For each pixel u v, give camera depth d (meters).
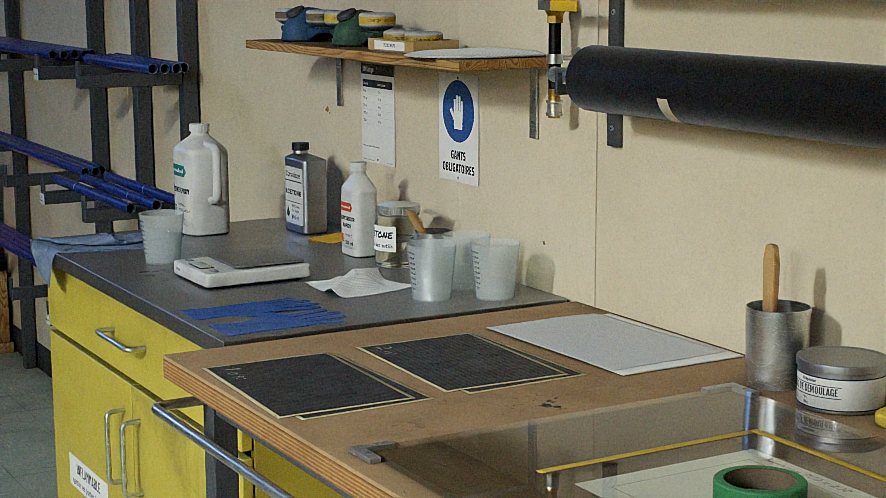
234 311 2.698
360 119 3.462
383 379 2.255
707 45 2.423
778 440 1.933
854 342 2.207
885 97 1.914
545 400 2.145
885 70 1.949
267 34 3.853
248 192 4.048
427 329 2.565
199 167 3.423
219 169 3.402
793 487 1.687
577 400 2.145
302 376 2.271
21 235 5.728
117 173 4.950
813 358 2.104
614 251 2.683
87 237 3.355
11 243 5.550
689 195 2.494
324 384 2.228
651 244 2.591
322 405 2.121
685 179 2.499
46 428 5.181
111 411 3.039
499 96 2.956
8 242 5.570
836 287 2.228
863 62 2.143
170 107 4.485
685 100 2.243
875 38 2.121
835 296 2.231
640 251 2.619
